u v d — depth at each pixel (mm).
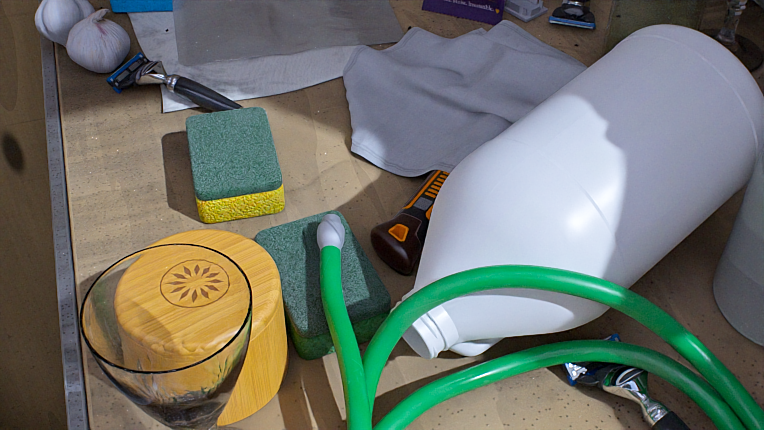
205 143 624
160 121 691
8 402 1342
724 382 462
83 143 670
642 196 473
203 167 605
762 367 522
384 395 506
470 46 728
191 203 622
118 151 664
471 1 795
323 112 701
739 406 461
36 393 1348
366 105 692
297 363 522
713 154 493
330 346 520
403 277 573
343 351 467
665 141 481
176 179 641
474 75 711
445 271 475
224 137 629
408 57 752
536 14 807
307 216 614
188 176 643
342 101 712
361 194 631
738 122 499
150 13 807
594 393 508
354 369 459
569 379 511
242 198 597
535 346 533
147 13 807
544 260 456
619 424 493
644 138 479
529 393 508
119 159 657
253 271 480
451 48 734
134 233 600
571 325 484
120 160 656
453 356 527
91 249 588
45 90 722
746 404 460
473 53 725
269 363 483
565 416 497
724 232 606
